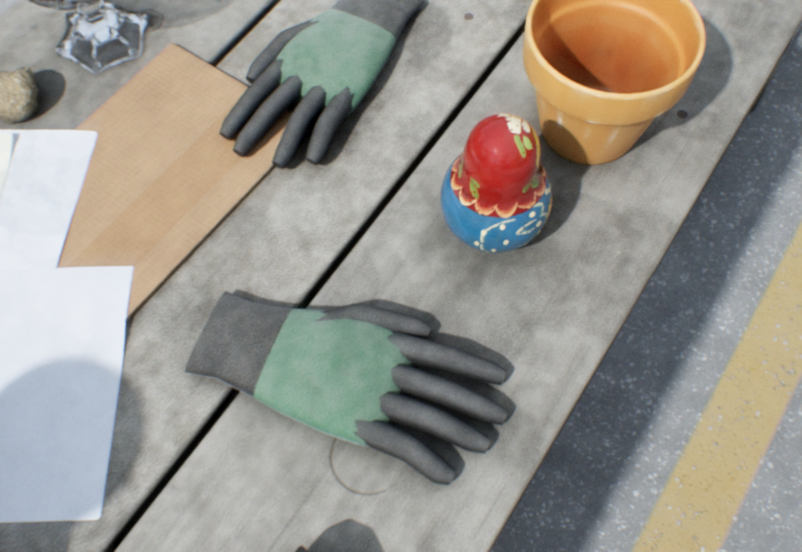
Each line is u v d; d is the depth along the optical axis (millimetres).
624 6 741
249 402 675
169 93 823
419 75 835
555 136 755
